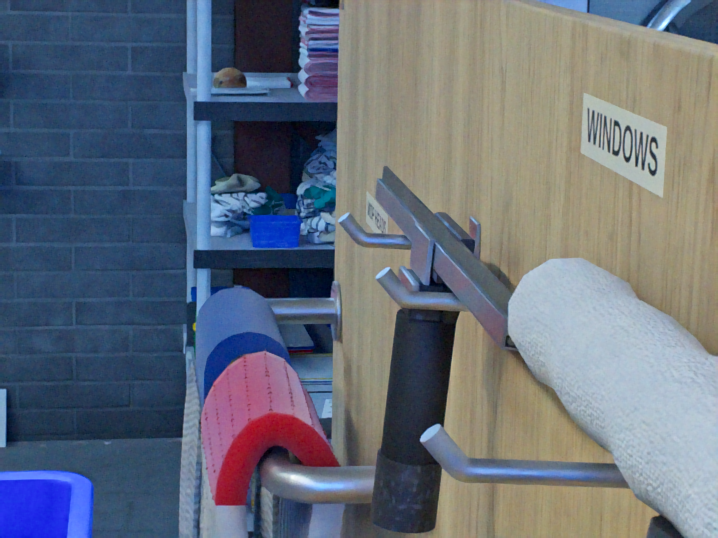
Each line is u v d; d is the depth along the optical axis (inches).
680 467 17.79
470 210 36.85
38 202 246.65
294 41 246.88
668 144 23.49
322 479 41.49
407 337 33.20
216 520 42.80
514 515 32.87
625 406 19.51
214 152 248.46
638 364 20.21
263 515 55.34
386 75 48.56
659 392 19.08
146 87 245.43
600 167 26.81
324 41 201.39
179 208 249.37
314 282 254.11
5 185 245.68
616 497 26.06
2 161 244.86
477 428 36.25
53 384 252.00
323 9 203.33
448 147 39.32
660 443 18.48
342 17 58.24
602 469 21.44
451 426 39.14
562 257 29.14
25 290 248.84
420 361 33.18
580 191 27.98
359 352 54.45
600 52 26.80
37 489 146.37
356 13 54.74
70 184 246.69
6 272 248.09
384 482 33.74
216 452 43.99
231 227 212.90
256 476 57.93
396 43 46.75
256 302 56.47
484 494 35.59
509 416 33.23
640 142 24.66
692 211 22.51
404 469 33.50
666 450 18.27
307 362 218.47
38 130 244.78
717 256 21.58
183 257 250.86
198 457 53.10
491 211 34.75
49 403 252.47
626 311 21.92
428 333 33.06
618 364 20.61
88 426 253.93
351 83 56.03
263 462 42.62
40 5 241.39
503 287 27.47
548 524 30.24
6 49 241.95
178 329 252.84
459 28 37.99
